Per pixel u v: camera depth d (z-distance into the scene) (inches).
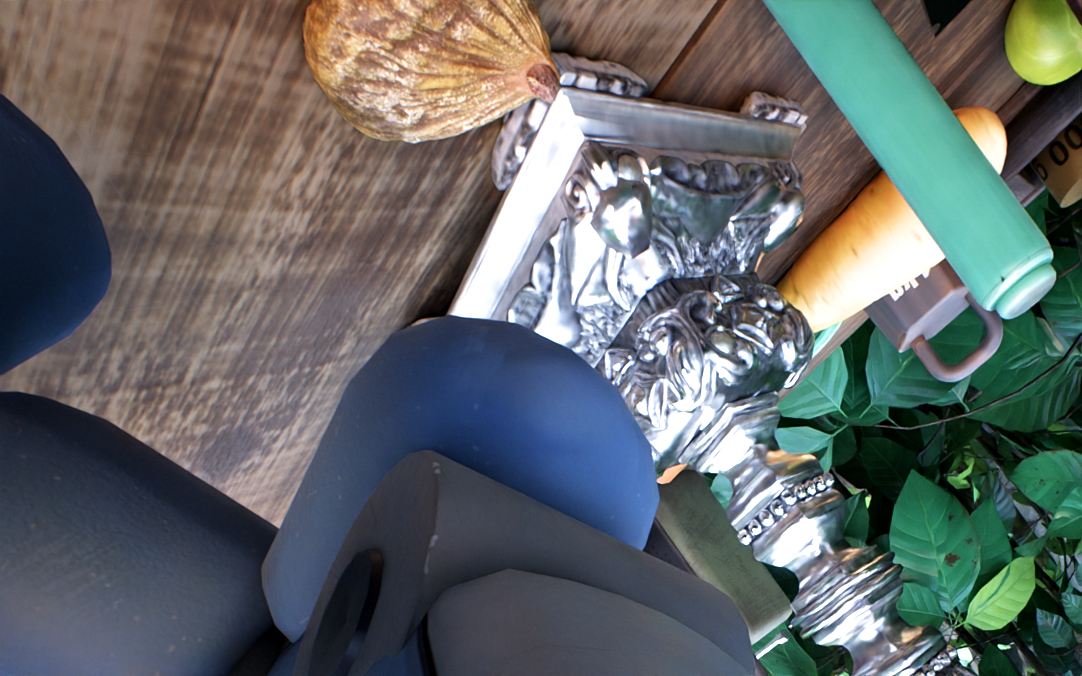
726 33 9.48
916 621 43.59
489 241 9.26
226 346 8.98
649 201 8.80
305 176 7.74
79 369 8.08
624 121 8.73
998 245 5.90
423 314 10.55
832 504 10.74
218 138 6.92
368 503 2.05
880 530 55.34
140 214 7.08
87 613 2.24
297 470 11.87
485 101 7.27
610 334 10.10
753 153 10.48
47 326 3.09
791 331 10.54
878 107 6.00
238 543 2.53
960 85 13.94
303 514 2.38
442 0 6.29
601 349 10.29
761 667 22.58
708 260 10.19
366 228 8.74
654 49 9.03
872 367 38.36
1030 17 12.14
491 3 6.51
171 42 6.07
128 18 5.78
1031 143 15.54
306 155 7.56
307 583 2.34
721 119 9.85
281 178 7.61
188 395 9.27
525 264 9.44
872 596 10.37
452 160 8.65
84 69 5.89
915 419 59.89
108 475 2.36
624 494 2.41
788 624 64.64
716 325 9.55
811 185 13.79
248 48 6.44
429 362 2.22
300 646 2.13
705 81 9.97
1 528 2.17
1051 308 42.79
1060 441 105.54
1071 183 16.01
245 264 8.20
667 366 9.60
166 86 6.32
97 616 2.25
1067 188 16.13
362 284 9.43
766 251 11.15
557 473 2.24
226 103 6.71
